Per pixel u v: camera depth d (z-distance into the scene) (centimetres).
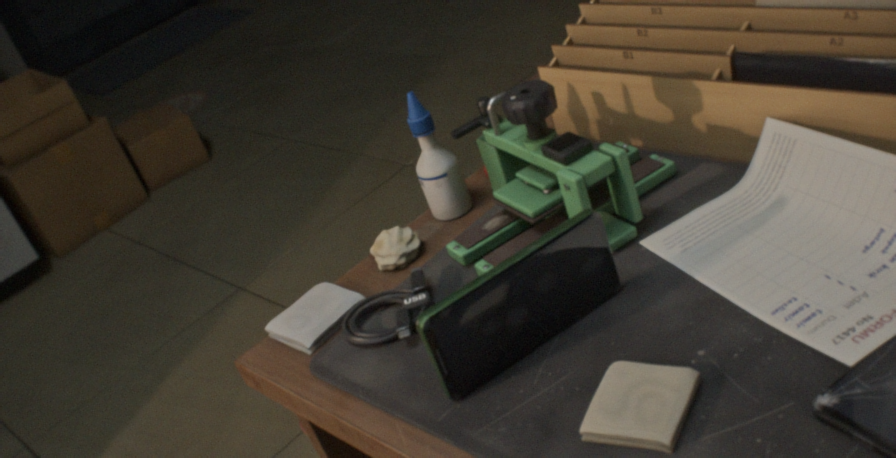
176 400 208.5
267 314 226.7
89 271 277.3
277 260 247.7
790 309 59.2
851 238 62.4
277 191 283.3
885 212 61.2
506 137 75.7
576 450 55.2
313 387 68.5
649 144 82.1
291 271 240.5
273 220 267.9
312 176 284.5
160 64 440.2
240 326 225.9
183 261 264.0
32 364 241.8
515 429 58.1
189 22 489.2
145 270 266.5
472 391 62.1
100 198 296.8
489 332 61.3
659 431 52.9
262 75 380.0
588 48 84.2
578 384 59.8
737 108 73.3
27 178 280.2
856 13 70.0
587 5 88.0
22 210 287.0
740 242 66.6
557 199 72.1
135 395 215.1
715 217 70.0
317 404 66.8
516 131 76.1
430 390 63.7
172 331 234.0
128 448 199.2
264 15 455.9
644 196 75.6
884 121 65.1
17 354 248.7
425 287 72.0
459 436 59.2
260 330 221.7
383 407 63.8
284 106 342.4
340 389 67.4
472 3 374.1
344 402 66.0
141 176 313.6
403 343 69.1
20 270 280.1
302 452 181.0
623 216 71.5
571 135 70.5
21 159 282.2
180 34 474.5
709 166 76.3
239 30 447.3
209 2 513.5
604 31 85.0
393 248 77.9
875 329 54.6
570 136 70.4
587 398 58.5
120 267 273.1
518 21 340.9
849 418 49.9
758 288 62.0
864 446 49.2
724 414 54.0
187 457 190.6
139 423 205.5
